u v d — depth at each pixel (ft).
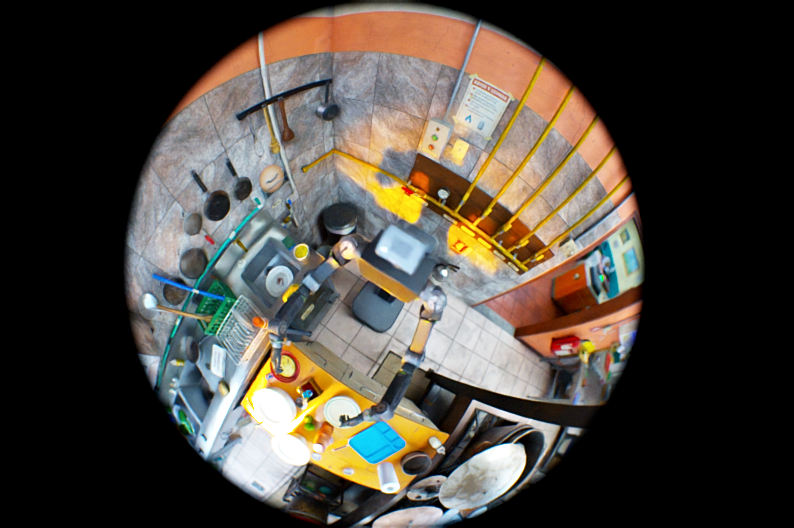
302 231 5.342
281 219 4.141
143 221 0.697
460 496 0.891
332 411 2.372
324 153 4.027
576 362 4.163
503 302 7.002
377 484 1.767
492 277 4.639
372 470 1.956
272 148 2.355
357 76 2.121
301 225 5.116
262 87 1.395
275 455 3.246
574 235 2.050
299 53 1.283
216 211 2.099
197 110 0.722
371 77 2.067
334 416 2.336
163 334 1.426
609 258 6.821
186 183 1.308
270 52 0.888
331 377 2.738
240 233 2.964
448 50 1.116
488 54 0.871
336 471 1.842
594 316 2.532
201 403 1.961
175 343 1.773
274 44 0.782
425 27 0.840
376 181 4.458
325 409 2.339
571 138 1.042
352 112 2.961
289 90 1.767
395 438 2.340
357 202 5.696
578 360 3.981
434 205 3.981
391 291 2.508
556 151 1.408
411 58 1.485
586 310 2.991
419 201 4.154
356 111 2.902
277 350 2.008
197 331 2.420
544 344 5.141
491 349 6.096
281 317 2.131
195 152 1.173
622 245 5.039
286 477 2.763
